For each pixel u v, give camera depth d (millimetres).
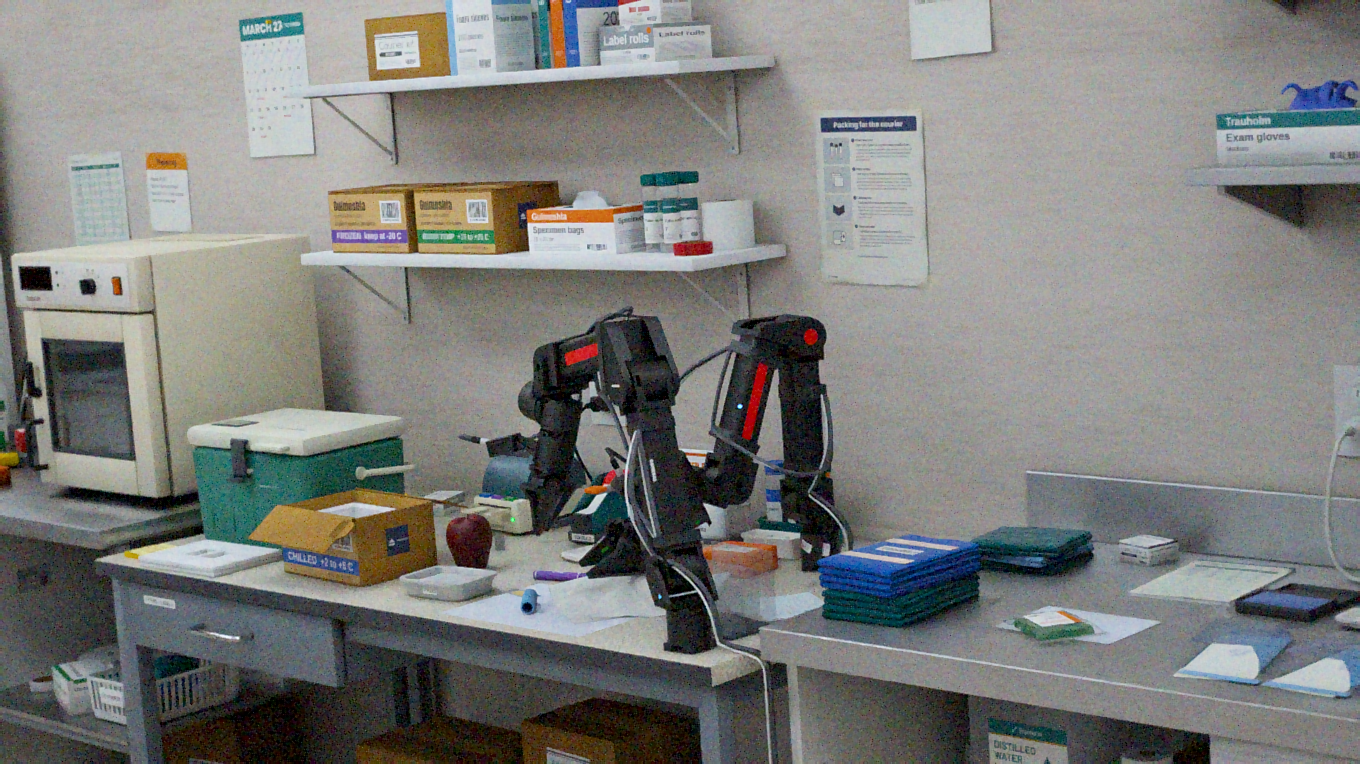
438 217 4017
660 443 3099
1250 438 3229
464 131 4244
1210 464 3279
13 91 5263
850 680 3156
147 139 4932
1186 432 3298
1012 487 3521
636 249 3808
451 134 4270
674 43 3666
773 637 3019
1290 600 2934
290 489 3865
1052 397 3446
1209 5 3173
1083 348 3396
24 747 4657
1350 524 3126
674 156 3896
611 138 3991
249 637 3713
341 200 4187
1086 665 2745
